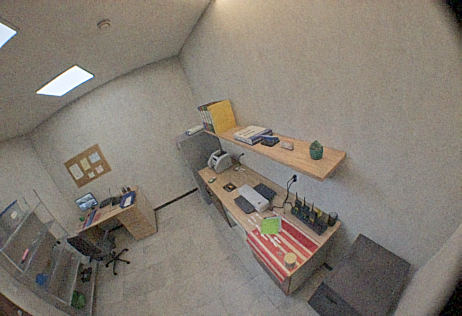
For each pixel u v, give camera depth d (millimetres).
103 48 1087
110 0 539
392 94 343
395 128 379
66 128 1987
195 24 1449
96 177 2425
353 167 666
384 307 220
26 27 252
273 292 1148
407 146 340
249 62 1086
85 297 1127
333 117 685
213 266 1669
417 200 309
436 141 200
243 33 956
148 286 1524
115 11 673
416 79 218
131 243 2356
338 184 807
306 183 1109
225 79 1531
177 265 1794
